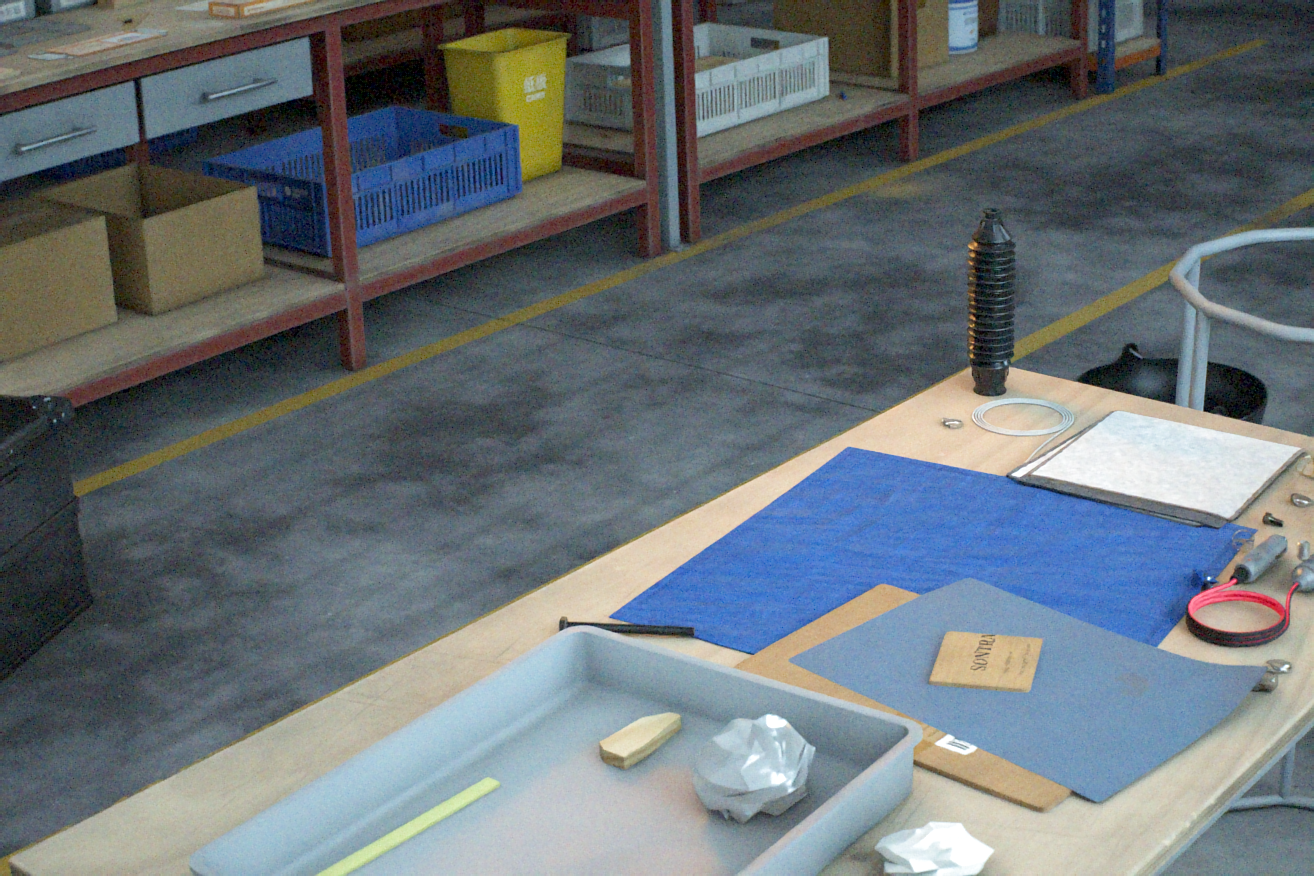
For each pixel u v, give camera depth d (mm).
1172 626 1660
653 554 1826
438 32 5430
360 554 3646
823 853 1356
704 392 4312
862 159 5991
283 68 4168
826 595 1737
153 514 3835
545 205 4930
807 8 6184
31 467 3295
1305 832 2717
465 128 5100
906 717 1538
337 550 3665
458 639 1690
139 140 3938
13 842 2802
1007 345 2131
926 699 1560
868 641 1648
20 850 2782
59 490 3379
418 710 1584
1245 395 3663
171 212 4262
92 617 3446
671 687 1552
